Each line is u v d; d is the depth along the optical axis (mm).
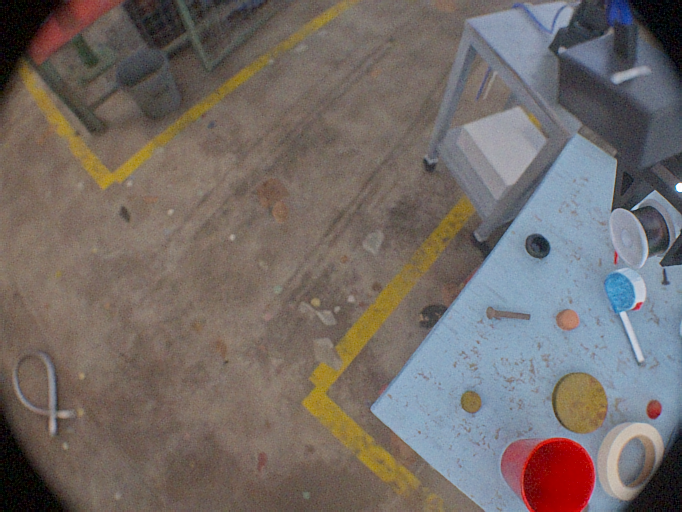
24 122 1727
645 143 121
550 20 857
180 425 1137
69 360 1222
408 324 1253
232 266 1354
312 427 1132
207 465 1088
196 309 1292
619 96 124
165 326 1270
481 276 509
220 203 1463
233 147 1574
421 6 1959
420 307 1276
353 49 1807
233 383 1190
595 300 490
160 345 1243
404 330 1246
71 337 1256
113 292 1324
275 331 1255
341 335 1244
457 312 490
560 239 529
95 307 1301
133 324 1274
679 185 184
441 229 1393
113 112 1698
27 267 1375
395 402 448
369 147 1554
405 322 1256
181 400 1169
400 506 1032
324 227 1409
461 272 1323
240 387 1184
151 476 1071
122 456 1094
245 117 1641
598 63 136
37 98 1800
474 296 498
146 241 1405
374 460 1088
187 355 1228
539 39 823
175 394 1177
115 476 1067
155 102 1546
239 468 1085
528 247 507
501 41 817
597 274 505
